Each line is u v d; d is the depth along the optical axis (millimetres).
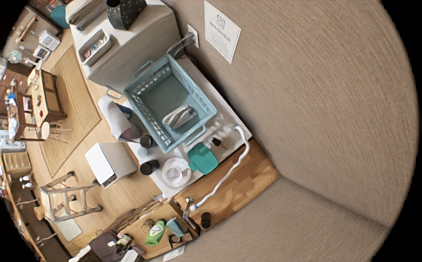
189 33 546
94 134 1727
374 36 77
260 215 657
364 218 219
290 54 236
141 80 645
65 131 1745
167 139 673
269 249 414
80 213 1266
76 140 1726
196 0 348
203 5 344
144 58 652
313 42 172
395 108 90
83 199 1358
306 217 429
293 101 327
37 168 1698
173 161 708
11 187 1138
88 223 1597
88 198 1640
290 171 655
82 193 1366
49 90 1541
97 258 966
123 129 550
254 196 852
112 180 1224
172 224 747
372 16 64
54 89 1676
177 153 721
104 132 1725
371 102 129
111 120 536
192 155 646
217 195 859
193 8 399
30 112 1582
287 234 424
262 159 874
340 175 287
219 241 658
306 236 351
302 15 153
